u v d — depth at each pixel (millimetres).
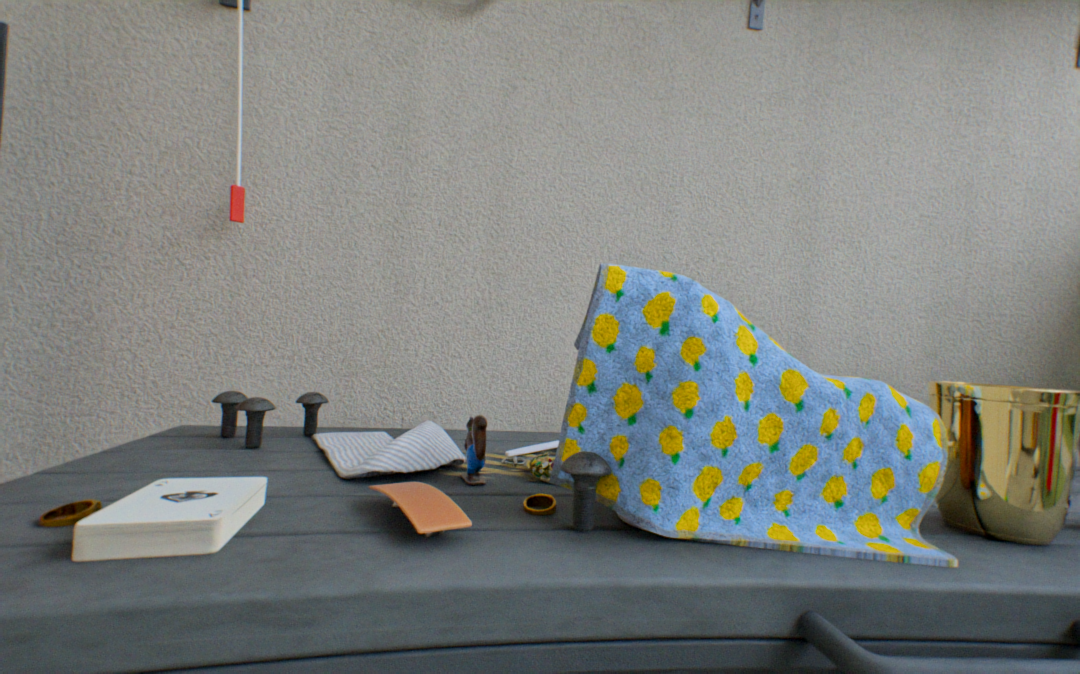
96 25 703
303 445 573
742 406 341
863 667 270
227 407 592
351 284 755
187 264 720
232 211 695
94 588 256
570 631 279
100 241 704
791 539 352
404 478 458
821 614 304
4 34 641
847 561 338
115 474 441
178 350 719
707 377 337
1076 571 362
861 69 891
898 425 371
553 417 807
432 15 772
